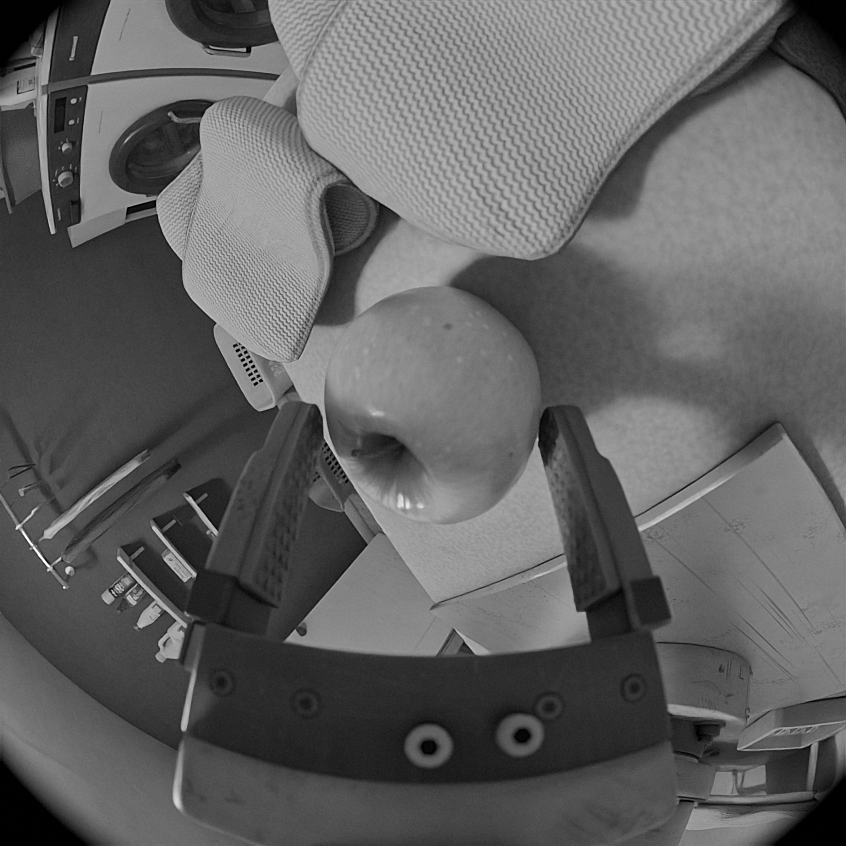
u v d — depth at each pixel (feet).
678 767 0.285
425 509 0.302
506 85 0.169
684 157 0.198
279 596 0.215
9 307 2.450
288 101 0.352
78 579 3.129
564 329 0.368
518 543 0.628
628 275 0.295
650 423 0.365
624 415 0.380
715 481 0.316
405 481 0.317
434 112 0.183
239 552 0.192
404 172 0.220
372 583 6.708
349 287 0.504
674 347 0.304
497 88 0.170
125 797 1.207
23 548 2.441
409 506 0.315
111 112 1.303
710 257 0.236
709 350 0.282
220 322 0.492
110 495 3.909
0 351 2.381
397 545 0.925
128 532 4.053
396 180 0.227
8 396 2.533
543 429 0.331
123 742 2.241
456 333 0.255
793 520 0.259
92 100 1.022
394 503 0.325
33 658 1.842
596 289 0.323
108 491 3.891
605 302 0.325
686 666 0.432
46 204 1.566
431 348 0.249
